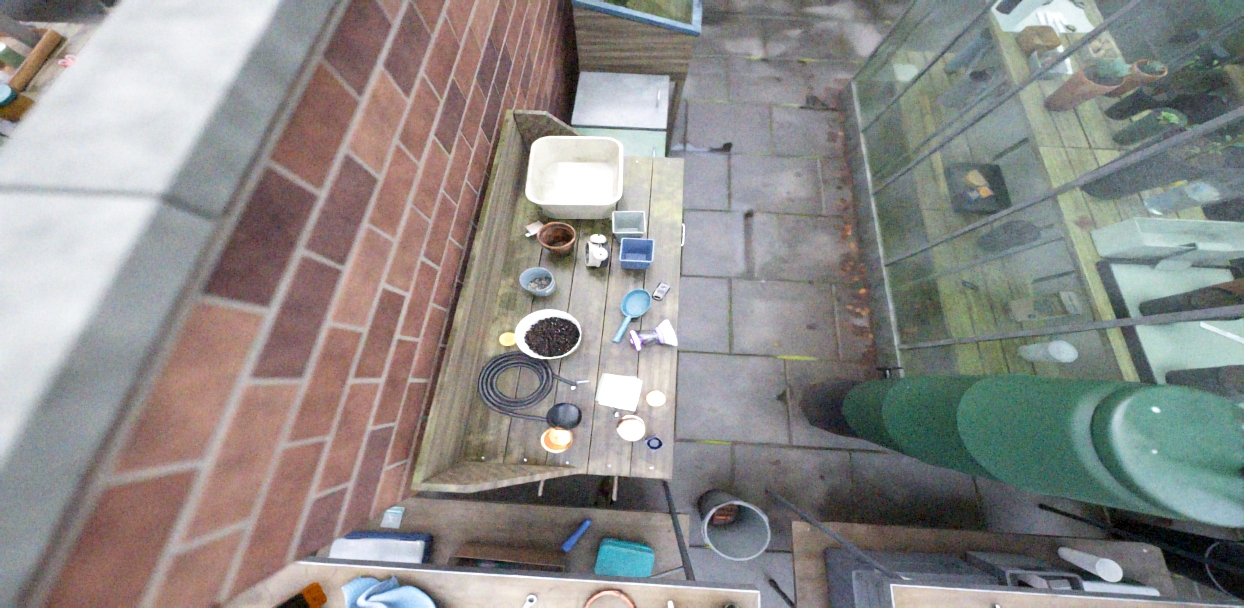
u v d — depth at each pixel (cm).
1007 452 77.2
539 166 96.0
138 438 28.6
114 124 28.9
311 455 45.5
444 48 66.7
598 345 87.5
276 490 41.1
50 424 22.6
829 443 159.9
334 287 46.6
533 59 120.7
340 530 51.7
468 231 84.4
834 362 171.9
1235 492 58.1
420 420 70.7
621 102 147.1
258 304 37.0
